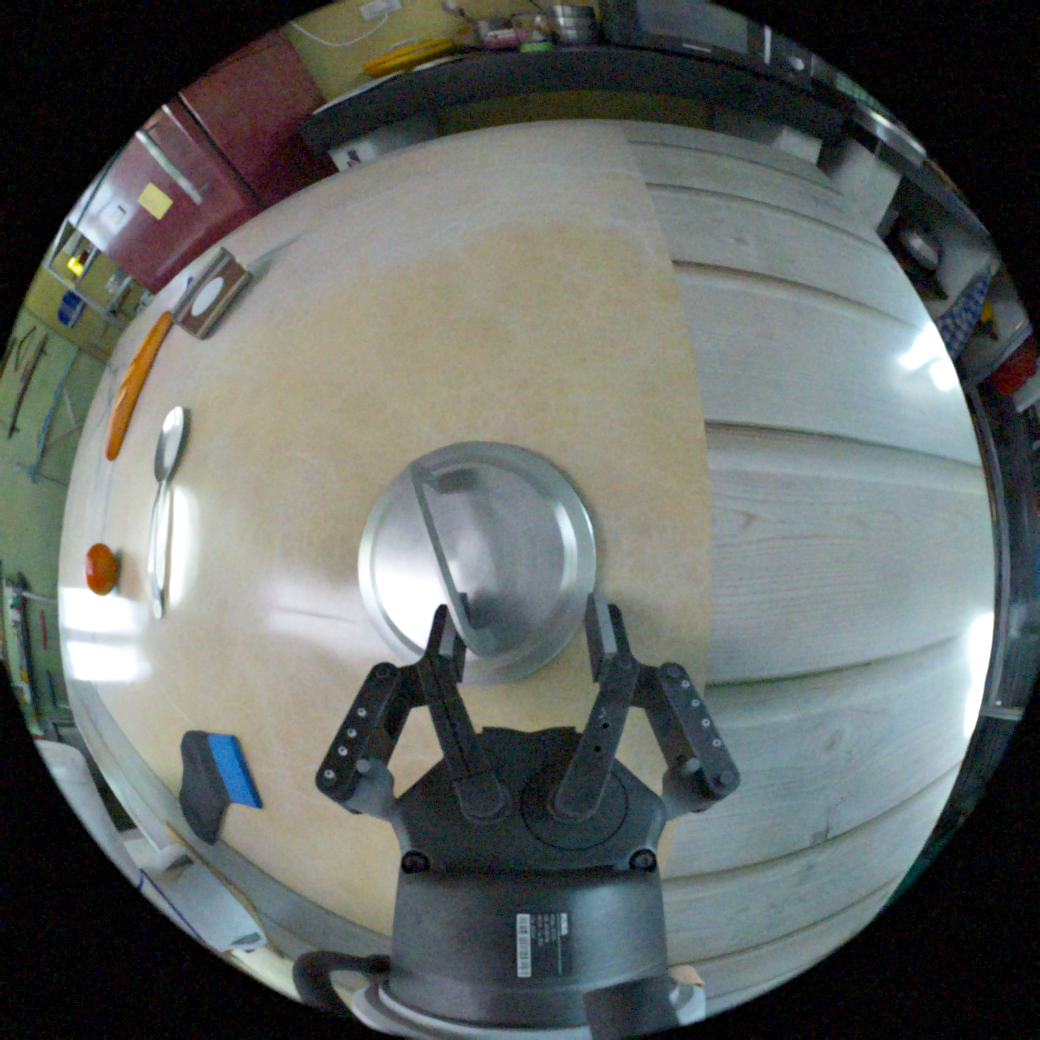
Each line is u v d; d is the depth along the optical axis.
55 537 1.144
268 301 0.309
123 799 0.208
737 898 0.113
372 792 0.089
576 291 0.232
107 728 0.244
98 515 0.334
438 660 0.132
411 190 0.315
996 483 0.450
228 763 0.187
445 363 0.234
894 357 0.178
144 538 0.273
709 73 0.237
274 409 0.258
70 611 0.338
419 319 0.249
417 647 0.182
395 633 0.188
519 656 0.175
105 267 0.688
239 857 0.169
